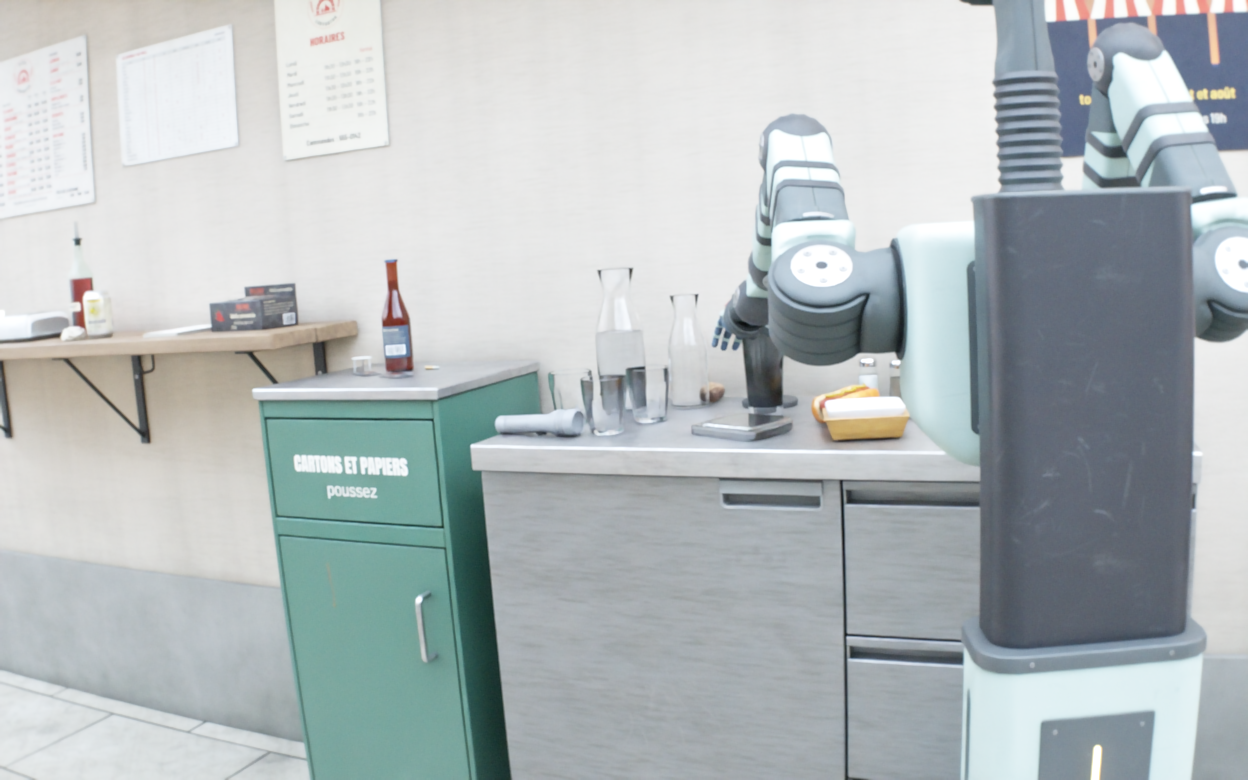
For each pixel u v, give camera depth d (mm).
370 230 2394
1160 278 837
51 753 2616
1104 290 843
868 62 1921
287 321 2365
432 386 1915
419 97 2297
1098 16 1747
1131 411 854
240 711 2767
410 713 2035
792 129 1261
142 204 2668
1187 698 868
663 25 2062
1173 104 1086
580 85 2148
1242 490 1763
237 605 2708
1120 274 840
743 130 2032
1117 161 1201
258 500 2642
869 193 1956
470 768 2006
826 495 1574
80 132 2723
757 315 1520
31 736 2721
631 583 1721
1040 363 856
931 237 963
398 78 2312
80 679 3038
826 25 1940
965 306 967
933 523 1517
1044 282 847
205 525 2732
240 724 2776
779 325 1071
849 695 1603
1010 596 887
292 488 2069
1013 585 885
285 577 2110
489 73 2224
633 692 1748
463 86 2252
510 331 2290
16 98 2819
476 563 2017
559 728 1815
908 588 1545
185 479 2737
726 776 1704
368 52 2327
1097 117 1204
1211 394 1765
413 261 2360
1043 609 883
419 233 2344
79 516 2941
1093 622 880
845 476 1537
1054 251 843
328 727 2127
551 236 2221
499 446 1756
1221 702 1805
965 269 962
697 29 2037
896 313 1027
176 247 2638
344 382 2071
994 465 887
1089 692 873
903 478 1504
